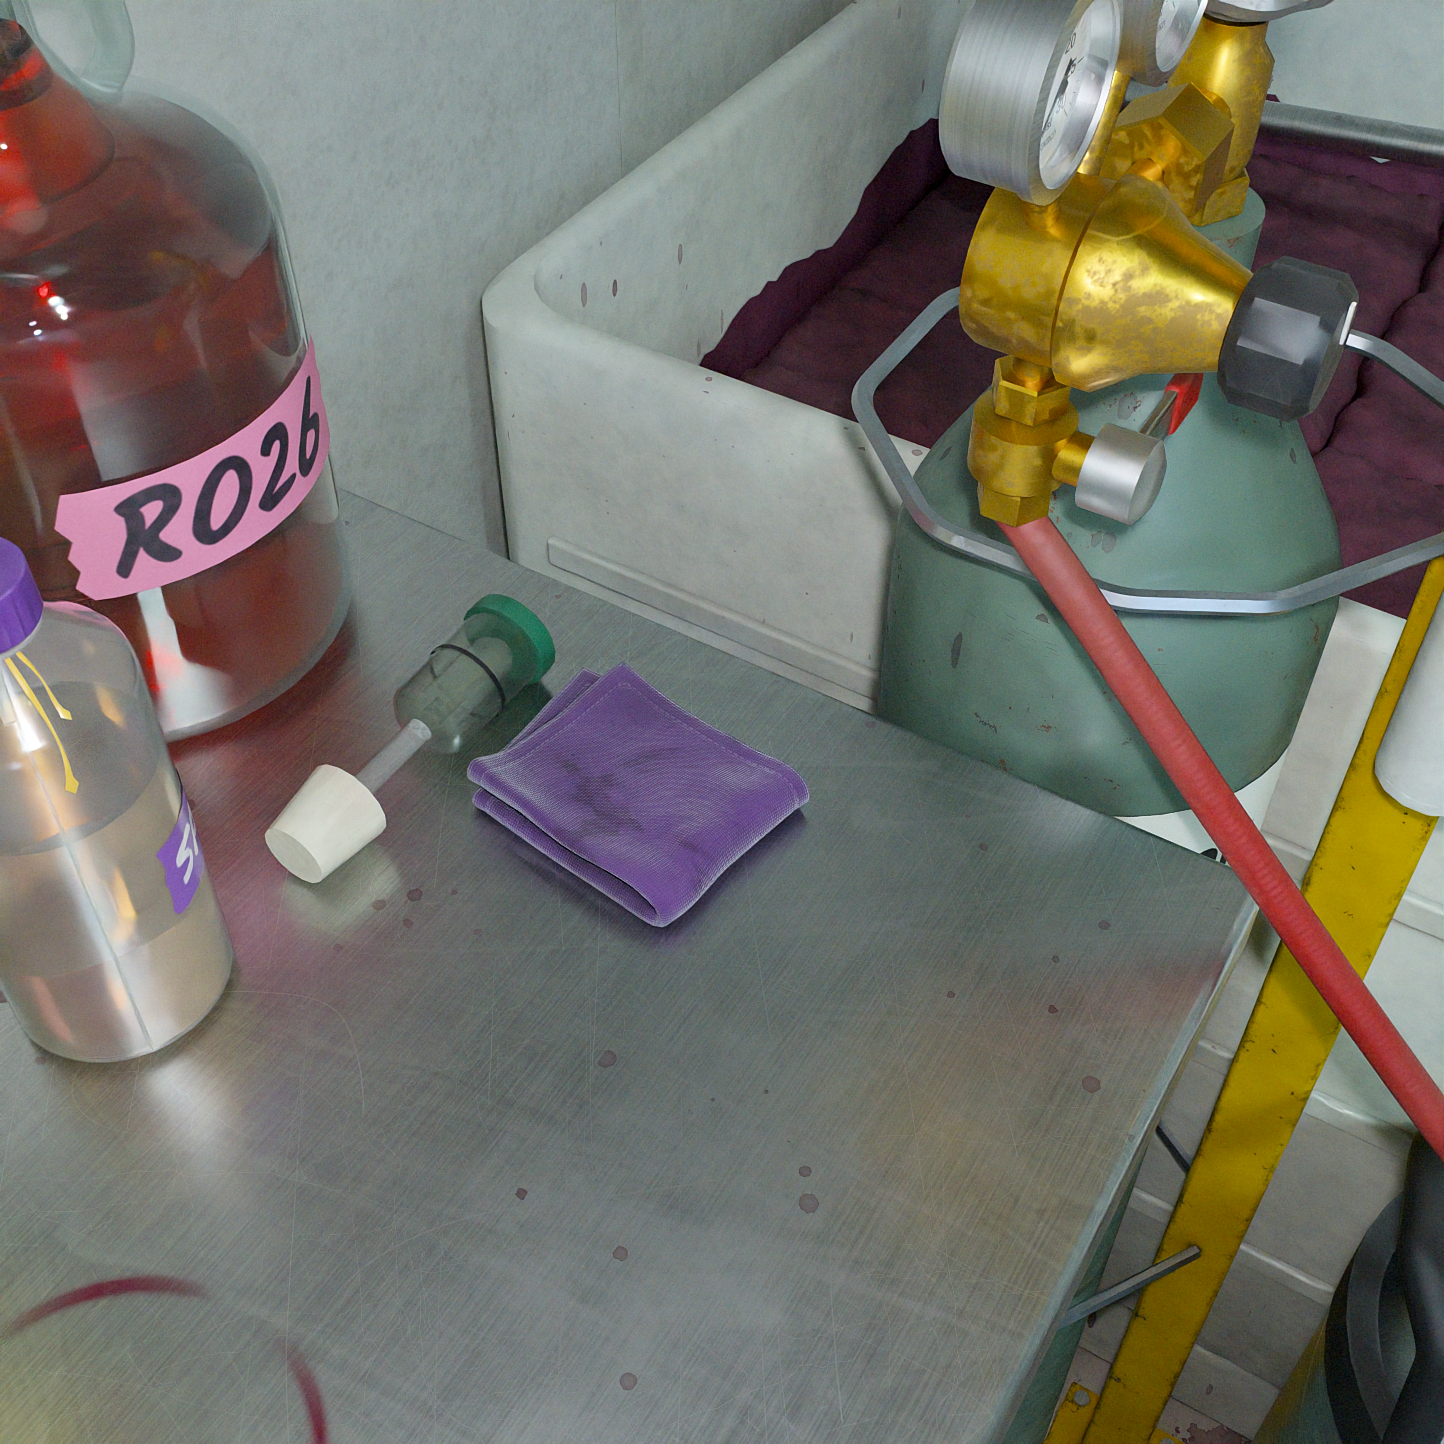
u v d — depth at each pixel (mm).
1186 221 455
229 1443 472
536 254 976
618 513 977
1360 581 574
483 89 959
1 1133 538
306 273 890
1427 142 1179
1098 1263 983
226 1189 526
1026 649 620
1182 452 588
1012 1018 572
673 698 674
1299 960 585
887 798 639
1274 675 627
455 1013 571
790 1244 515
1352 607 776
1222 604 564
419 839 623
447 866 614
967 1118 545
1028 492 512
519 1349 492
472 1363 489
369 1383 484
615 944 591
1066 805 638
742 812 611
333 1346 492
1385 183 1408
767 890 608
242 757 650
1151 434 510
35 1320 496
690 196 1075
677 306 1115
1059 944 593
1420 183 1394
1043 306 453
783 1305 502
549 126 1028
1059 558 533
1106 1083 555
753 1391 484
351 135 880
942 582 639
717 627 986
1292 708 659
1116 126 508
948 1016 572
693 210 1085
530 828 616
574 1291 504
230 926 595
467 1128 541
